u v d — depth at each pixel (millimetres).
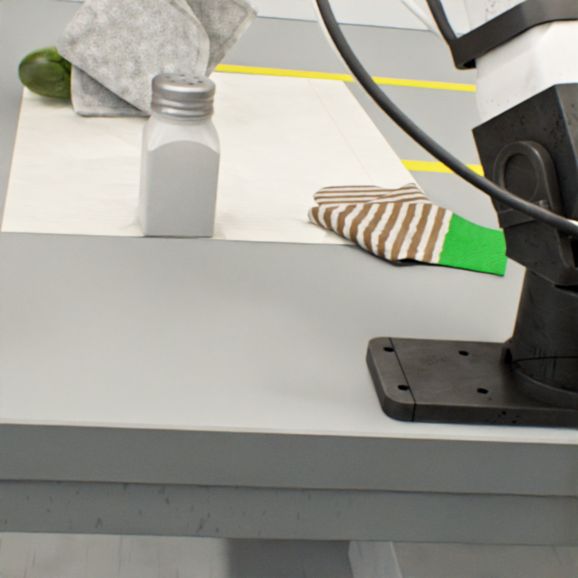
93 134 938
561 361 585
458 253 781
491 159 597
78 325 638
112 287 686
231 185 863
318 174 905
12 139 908
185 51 957
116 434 553
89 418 553
